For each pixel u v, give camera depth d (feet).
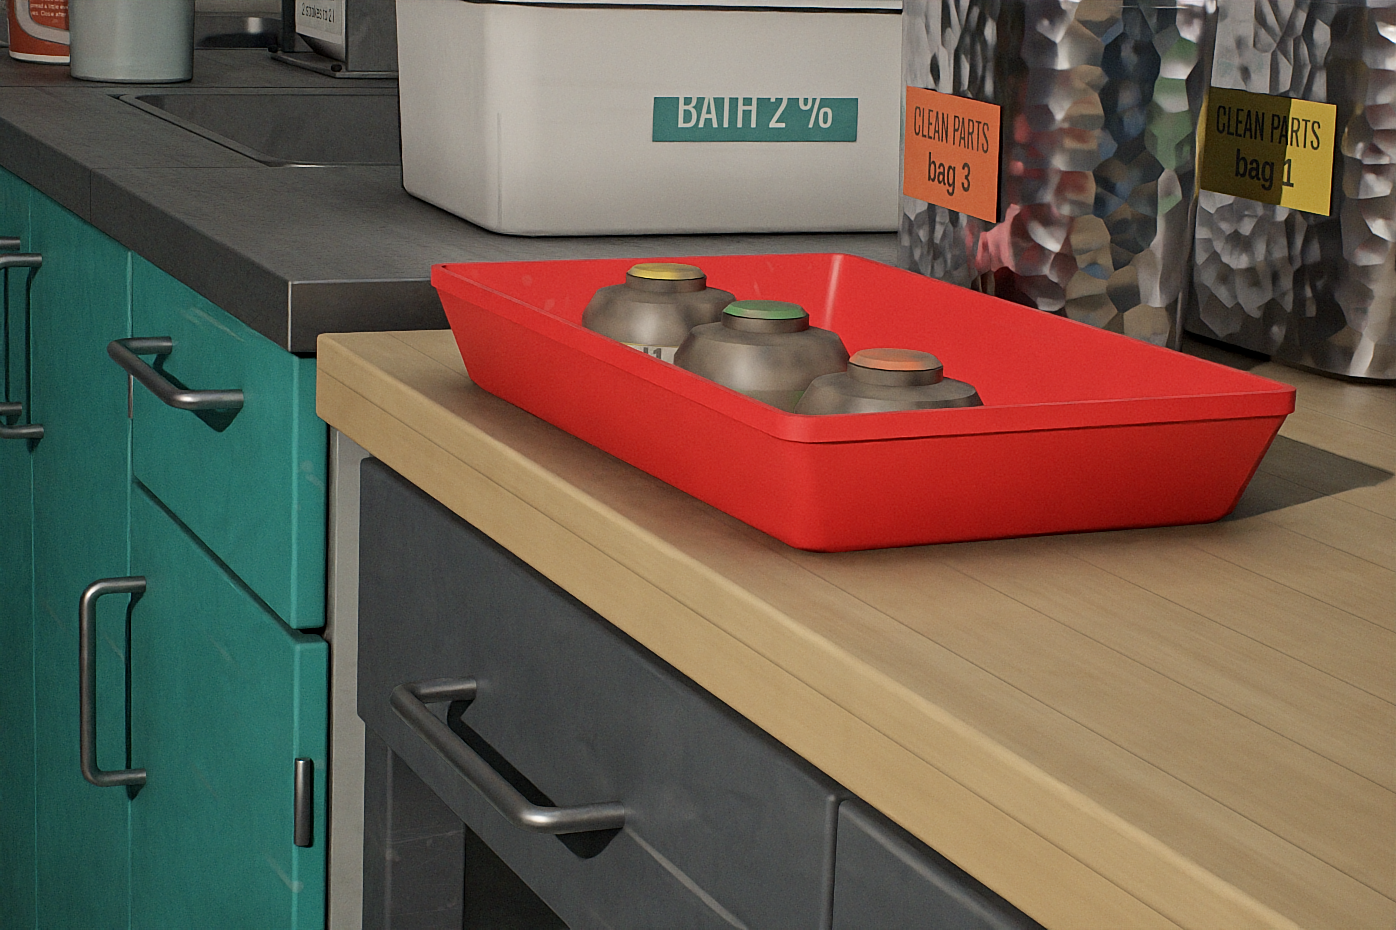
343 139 7.627
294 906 4.658
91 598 5.530
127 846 5.850
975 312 3.888
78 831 6.334
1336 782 2.388
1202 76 3.955
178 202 5.300
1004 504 3.161
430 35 5.256
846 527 3.086
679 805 3.132
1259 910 2.096
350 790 4.642
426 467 3.877
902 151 4.322
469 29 5.021
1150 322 4.002
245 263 4.661
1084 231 3.938
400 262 4.658
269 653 4.715
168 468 5.340
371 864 4.444
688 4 4.957
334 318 4.466
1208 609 2.930
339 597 4.565
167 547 5.379
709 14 5.004
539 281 4.035
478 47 4.980
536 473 3.477
